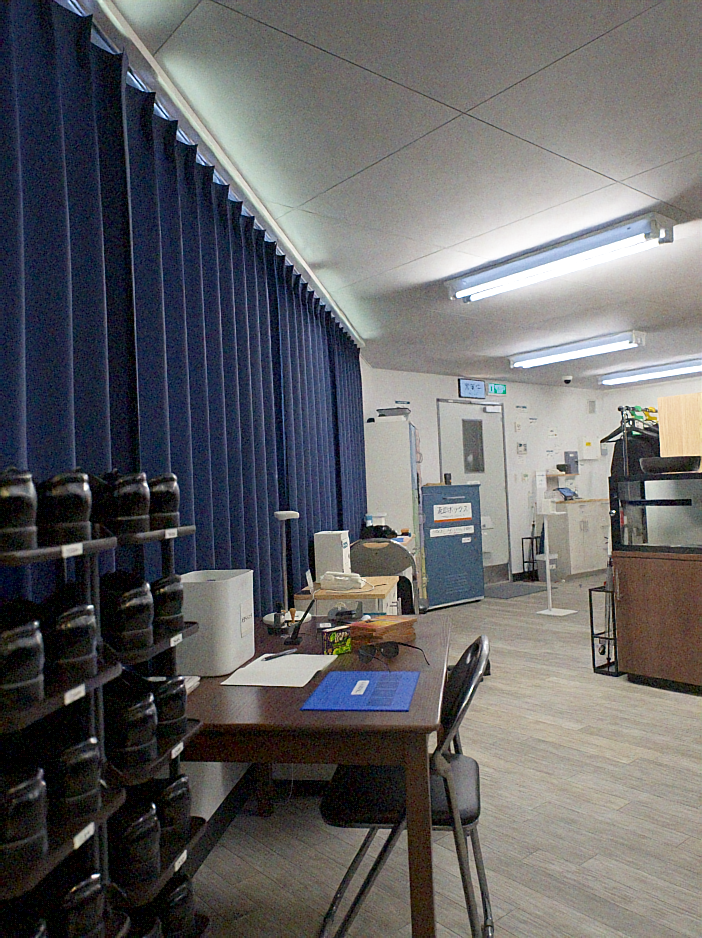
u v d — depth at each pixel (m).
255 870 2.291
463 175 2.840
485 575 8.290
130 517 1.171
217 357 2.487
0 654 0.852
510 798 2.731
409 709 1.531
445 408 8.001
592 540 8.878
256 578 2.773
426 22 1.891
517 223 3.394
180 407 2.157
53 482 0.978
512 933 1.914
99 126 1.826
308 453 3.781
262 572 2.921
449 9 1.844
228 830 2.571
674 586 3.953
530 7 1.850
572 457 9.400
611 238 3.531
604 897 2.060
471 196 3.051
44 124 1.533
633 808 2.604
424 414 7.785
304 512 3.615
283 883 2.207
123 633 1.157
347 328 5.318
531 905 2.037
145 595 1.183
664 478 3.985
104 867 1.104
